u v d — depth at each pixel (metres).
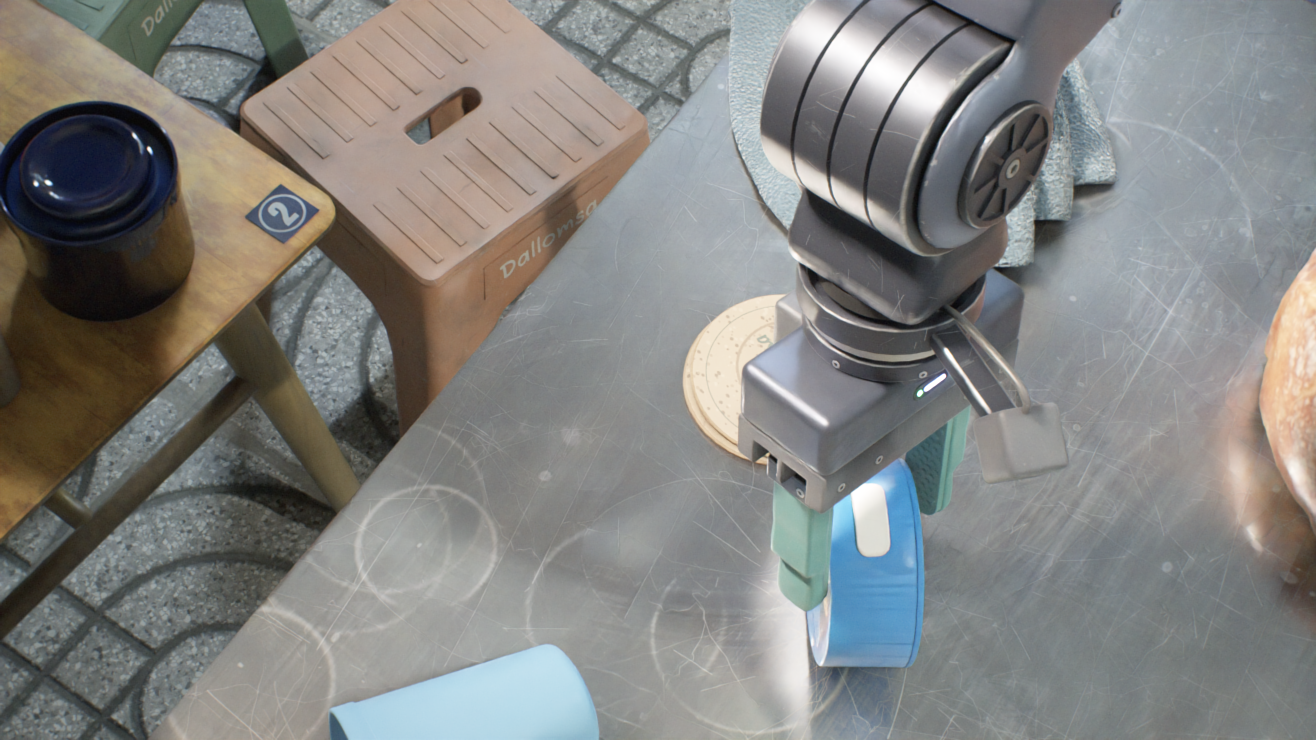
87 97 1.367
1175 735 0.901
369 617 0.916
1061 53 0.687
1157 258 1.035
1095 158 1.053
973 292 0.749
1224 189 1.059
